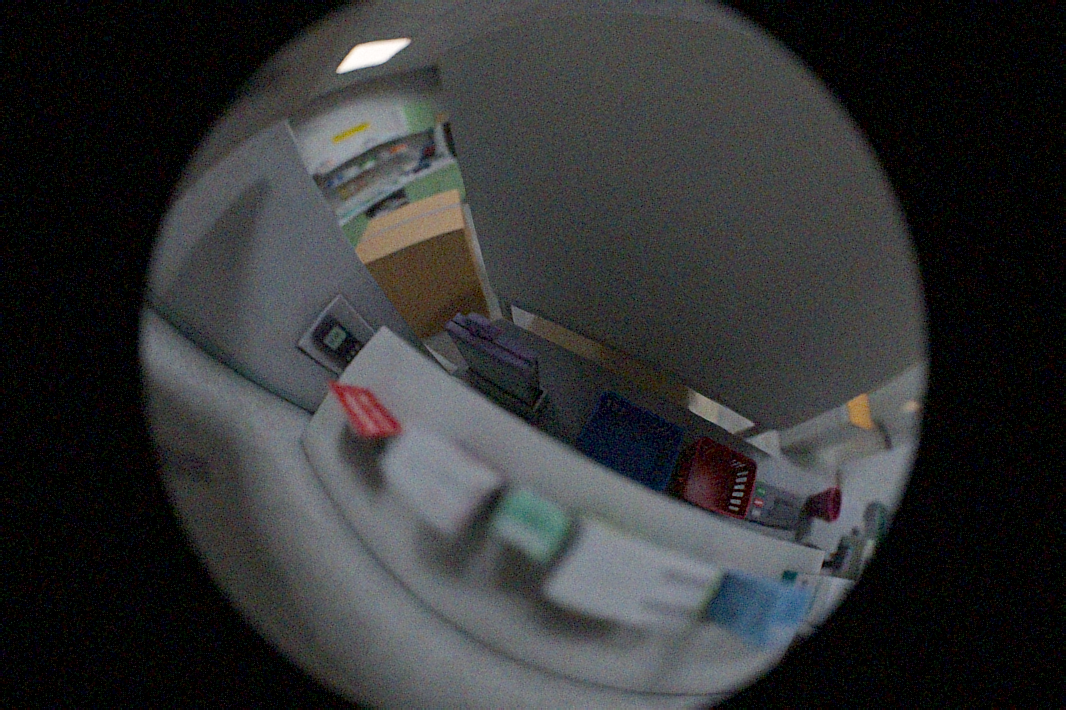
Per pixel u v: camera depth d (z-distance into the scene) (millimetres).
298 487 139
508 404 637
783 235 230
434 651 65
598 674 64
